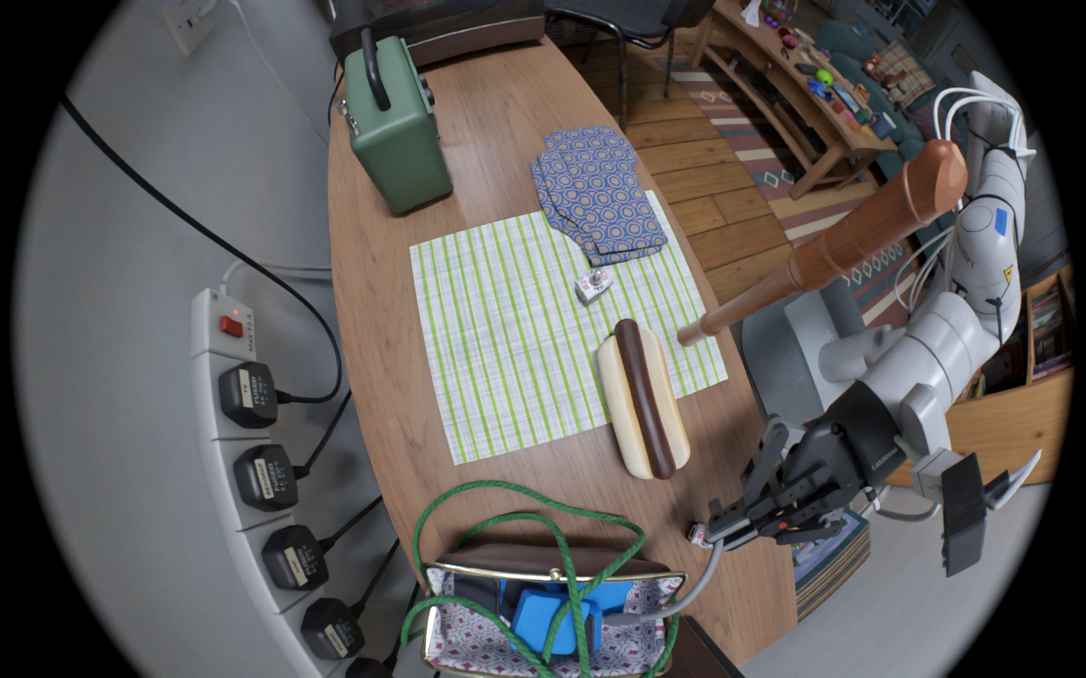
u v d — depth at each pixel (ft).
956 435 1.177
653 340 0.943
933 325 0.360
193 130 0.510
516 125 1.331
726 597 0.867
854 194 3.608
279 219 1.090
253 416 0.559
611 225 1.170
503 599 0.736
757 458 0.600
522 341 1.094
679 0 1.502
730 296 3.108
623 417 0.914
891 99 2.530
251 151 0.881
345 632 0.465
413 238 1.187
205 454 0.453
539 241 1.180
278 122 1.096
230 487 0.447
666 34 1.896
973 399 1.007
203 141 0.574
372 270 1.155
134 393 0.294
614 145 1.277
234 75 0.673
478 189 1.241
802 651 1.080
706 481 0.990
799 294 2.085
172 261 0.476
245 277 0.817
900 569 1.030
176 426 0.402
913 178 0.201
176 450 0.378
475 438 1.017
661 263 1.169
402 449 1.006
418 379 1.064
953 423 1.237
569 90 1.402
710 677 0.485
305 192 1.365
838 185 3.490
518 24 1.314
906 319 3.104
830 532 0.502
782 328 2.017
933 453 0.247
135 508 0.192
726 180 3.477
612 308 1.125
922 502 1.430
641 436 0.910
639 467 0.856
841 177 3.135
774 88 3.251
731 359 1.093
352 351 1.081
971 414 1.005
